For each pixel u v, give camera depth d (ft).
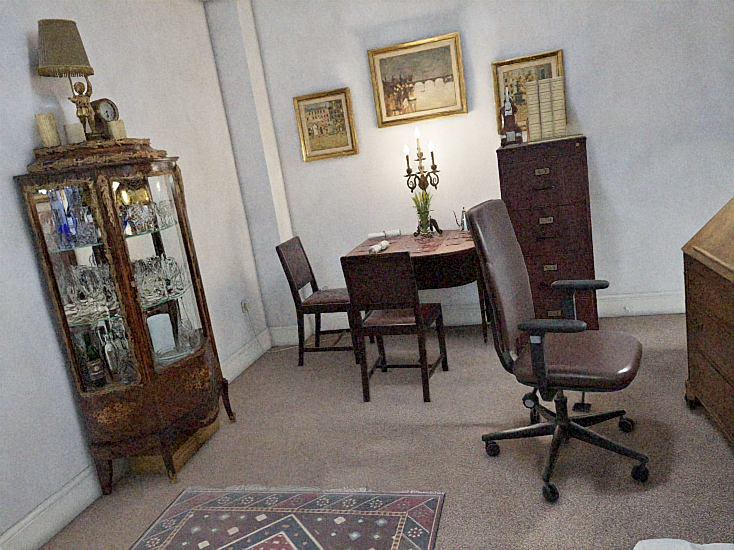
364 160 14.841
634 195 13.380
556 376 7.644
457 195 14.433
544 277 12.063
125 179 9.078
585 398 10.312
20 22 9.014
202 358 10.297
